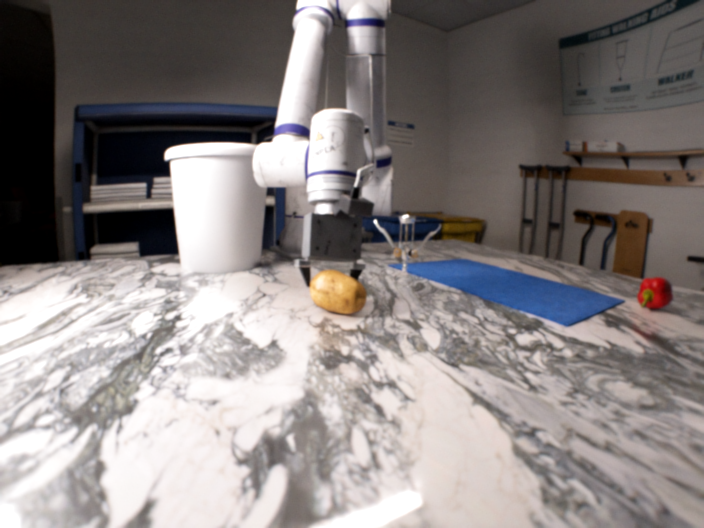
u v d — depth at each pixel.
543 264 1.160
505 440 0.293
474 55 2.847
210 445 0.283
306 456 0.281
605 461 0.242
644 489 0.213
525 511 0.205
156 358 0.437
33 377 0.338
